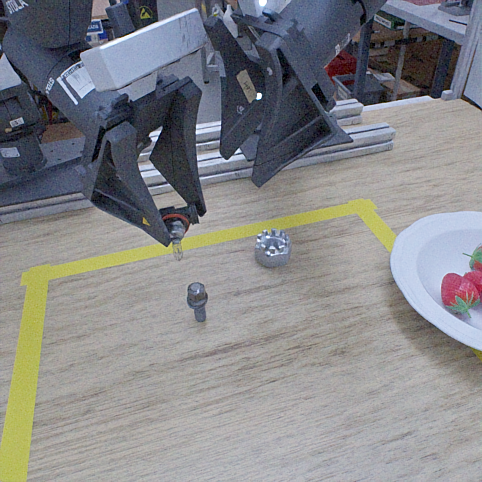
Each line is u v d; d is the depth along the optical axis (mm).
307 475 379
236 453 396
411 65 3055
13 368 480
